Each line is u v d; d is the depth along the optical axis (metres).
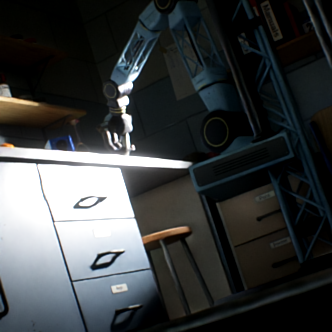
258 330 0.419
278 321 0.416
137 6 4.147
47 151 2.392
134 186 3.243
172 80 4.026
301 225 2.209
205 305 3.289
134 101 4.134
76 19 4.252
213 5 2.273
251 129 2.435
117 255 2.553
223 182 2.199
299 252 2.186
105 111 4.144
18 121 3.338
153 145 4.070
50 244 2.263
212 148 2.409
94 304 2.339
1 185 2.168
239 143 2.357
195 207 3.328
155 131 4.067
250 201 3.207
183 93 3.989
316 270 2.073
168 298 3.373
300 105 3.701
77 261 2.350
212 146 2.409
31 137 3.462
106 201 2.628
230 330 0.420
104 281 2.434
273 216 3.157
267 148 2.174
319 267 2.077
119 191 2.728
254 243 3.191
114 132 2.907
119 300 2.465
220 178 2.200
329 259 2.151
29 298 2.085
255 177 2.287
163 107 4.050
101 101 4.148
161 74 4.063
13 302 2.022
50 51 3.486
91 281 2.373
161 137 4.050
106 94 2.862
